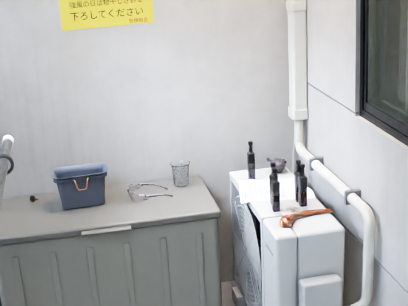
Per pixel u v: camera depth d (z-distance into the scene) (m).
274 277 2.368
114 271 2.607
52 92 2.757
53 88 2.753
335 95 2.526
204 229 2.623
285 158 3.036
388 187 2.168
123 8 2.707
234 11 2.794
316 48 2.662
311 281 2.328
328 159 2.676
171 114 2.878
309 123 2.848
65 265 2.562
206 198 2.716
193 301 2.710
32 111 2.765
